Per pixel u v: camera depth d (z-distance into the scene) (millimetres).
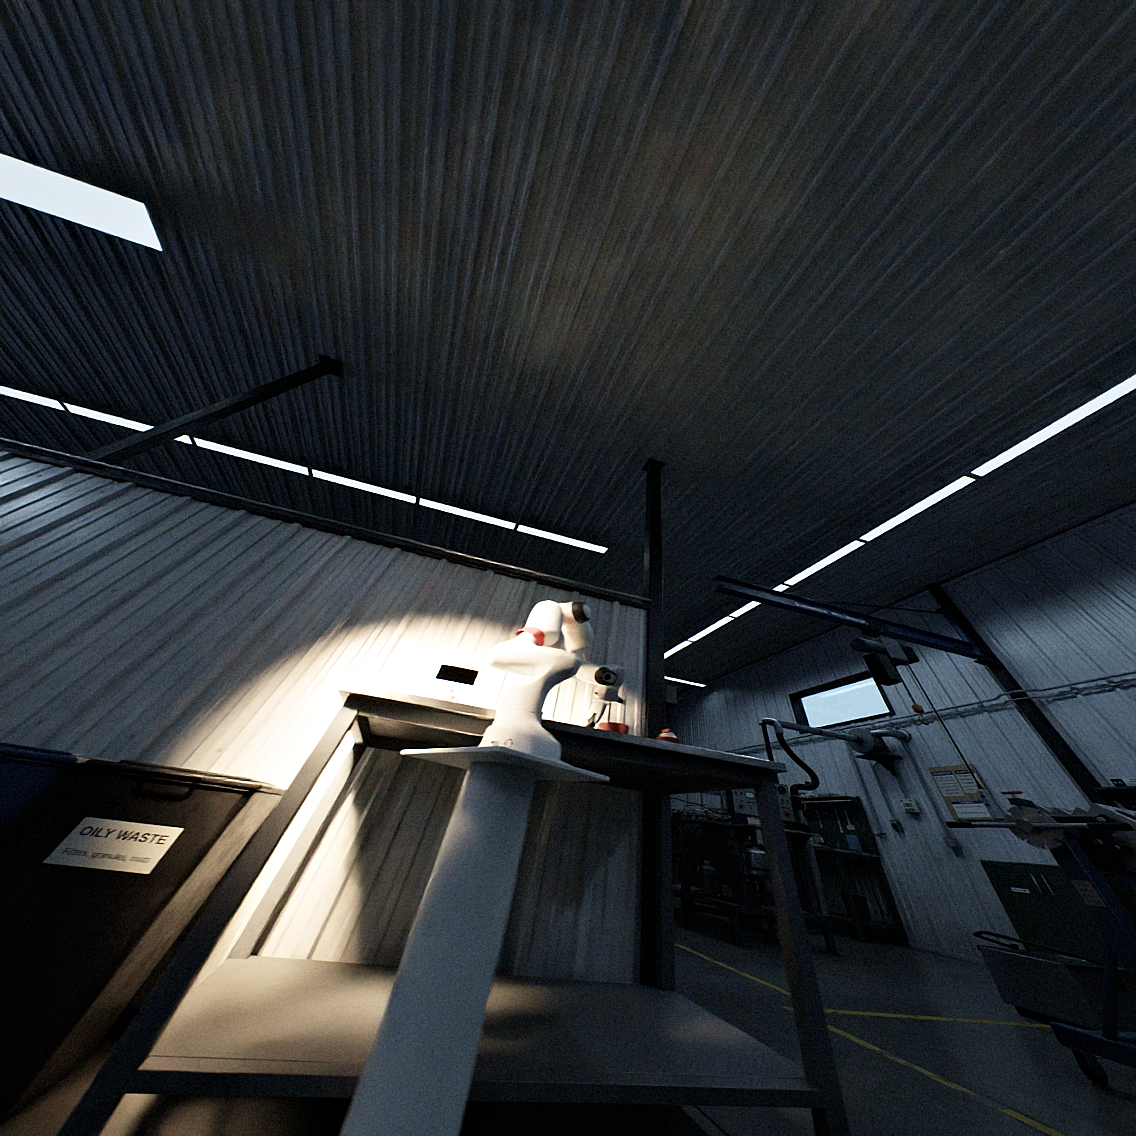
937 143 2162
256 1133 711
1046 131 2090
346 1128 524
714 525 4813
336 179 2566
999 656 4355
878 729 4908
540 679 1046
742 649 7489
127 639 1521
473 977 622
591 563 5750
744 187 2386
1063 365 2977
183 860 901
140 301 3354
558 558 5738
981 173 2225
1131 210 2290
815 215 2455
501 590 2268
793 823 3728
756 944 3080
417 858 1319
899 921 4145
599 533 5178
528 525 4926
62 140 2557
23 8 2127
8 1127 657
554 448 4135
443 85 2190
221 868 1061
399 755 1503
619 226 2598
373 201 2637
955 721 4471
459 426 4040
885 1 1834
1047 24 1833
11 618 1458
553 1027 871
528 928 1272
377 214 2692
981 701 4274
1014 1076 1361
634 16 1941
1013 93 2000
